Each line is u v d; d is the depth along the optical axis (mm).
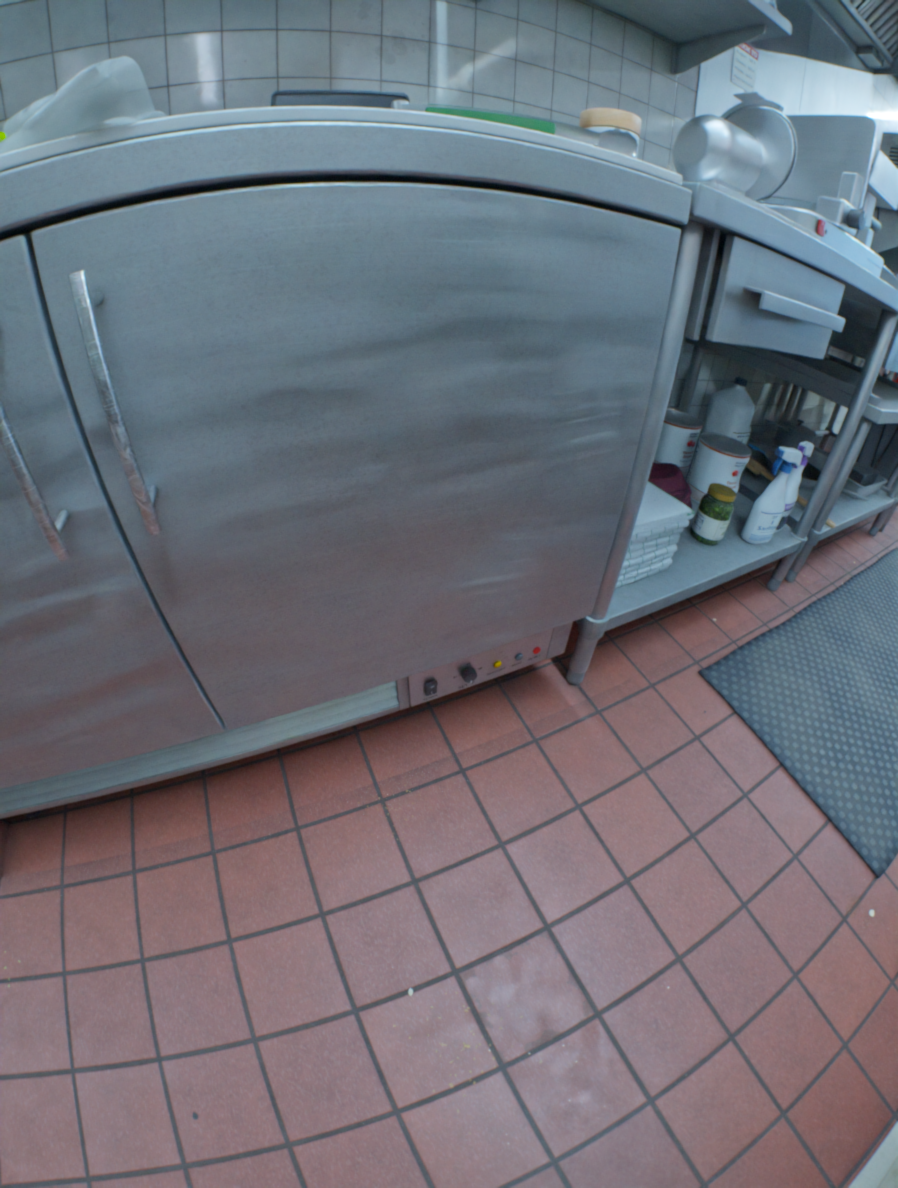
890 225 1129
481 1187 298
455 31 575
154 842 644
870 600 1200
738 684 950
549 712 909
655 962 534
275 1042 436
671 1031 449
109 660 406
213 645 457
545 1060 435
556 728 879
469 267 330
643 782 782
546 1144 342
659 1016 469
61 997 407
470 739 858
